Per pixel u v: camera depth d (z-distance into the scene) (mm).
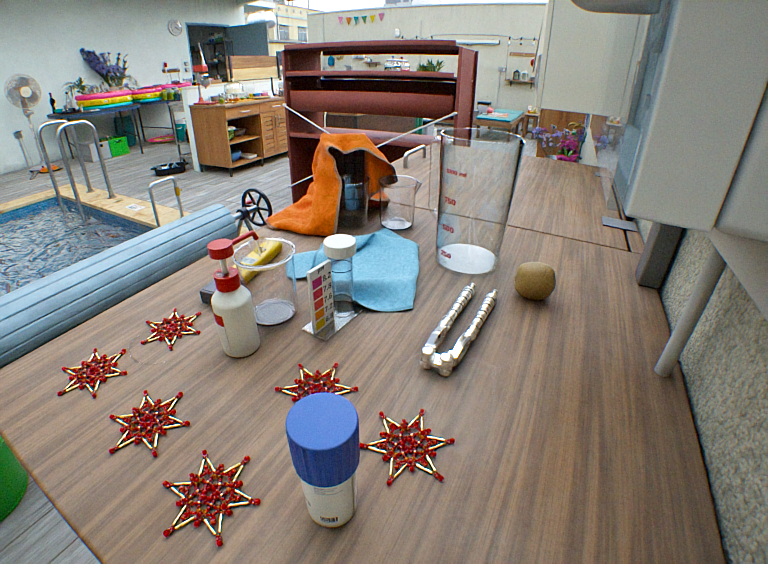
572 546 202
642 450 257
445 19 8026
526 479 245
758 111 108
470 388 325
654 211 136
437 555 203
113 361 343
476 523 219
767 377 208
